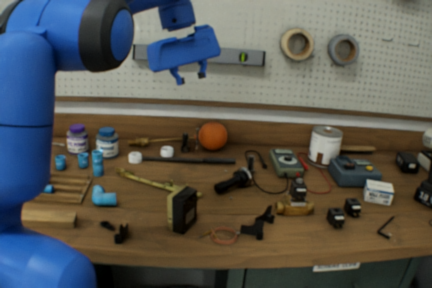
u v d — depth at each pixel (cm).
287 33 121.4
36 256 38.1
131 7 79.4
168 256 78.4
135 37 123.5
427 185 102.8
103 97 130.1
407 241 85.9
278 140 141.9
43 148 40.0
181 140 139.0
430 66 134.8
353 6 124.3
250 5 122.4
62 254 39.6
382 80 135.8
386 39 129.7
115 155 120.1
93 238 79.8
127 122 134.7
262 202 101.9
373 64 135.4
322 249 82.8
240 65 130.1
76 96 129.1
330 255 82.0
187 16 86.8
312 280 89.9
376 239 86.9
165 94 132.0
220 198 102.3
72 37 41.9
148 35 123.7
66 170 109.2
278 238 86.4
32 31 40.4
